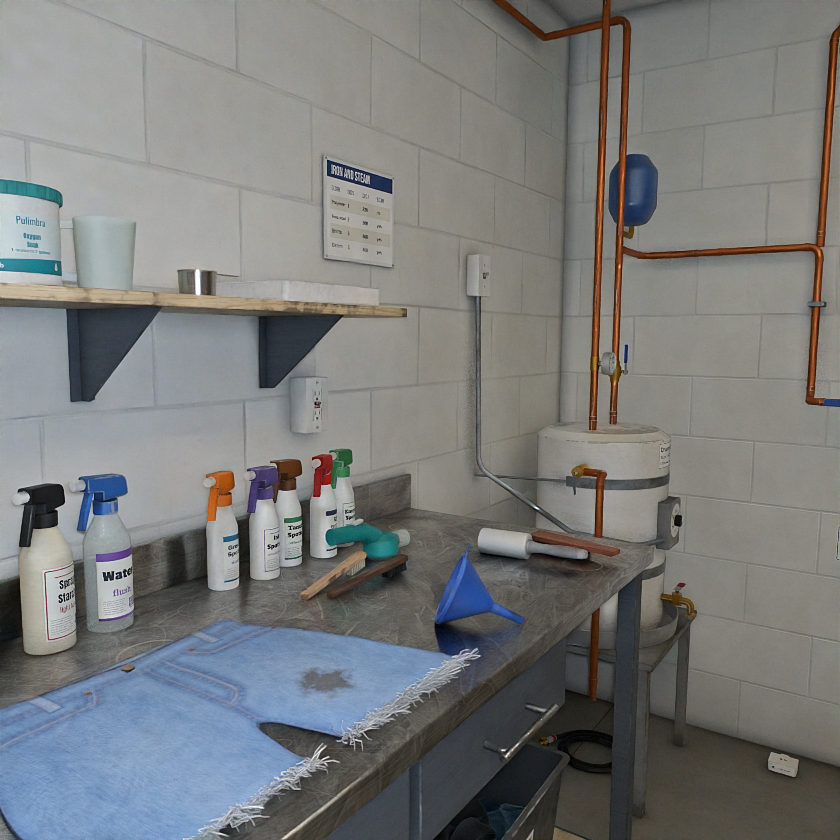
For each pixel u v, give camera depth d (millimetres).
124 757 764
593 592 1294
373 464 1806
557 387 2716
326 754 786
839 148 2183
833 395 2250
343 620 1158
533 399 2550
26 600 1016
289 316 1431
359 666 984
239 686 919
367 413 1772
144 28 1205
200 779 731
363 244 1702
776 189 2285
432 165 1932
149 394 1260
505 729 1048
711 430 2456
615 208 2334
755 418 2378
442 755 902
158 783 724
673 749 2429
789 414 2322
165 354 1282
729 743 2467
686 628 2308
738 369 2393
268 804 701
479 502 2274
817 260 2196
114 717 843
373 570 1336
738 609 2460
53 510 1042
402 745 806
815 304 2209
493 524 1761
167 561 1296
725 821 2067
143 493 1264
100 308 1094
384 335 1808
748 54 2294
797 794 2192
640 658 2050
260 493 1335
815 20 2188
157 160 1242
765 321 2336
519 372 2444
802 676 2370
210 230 1345
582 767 2300
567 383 2723
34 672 973
